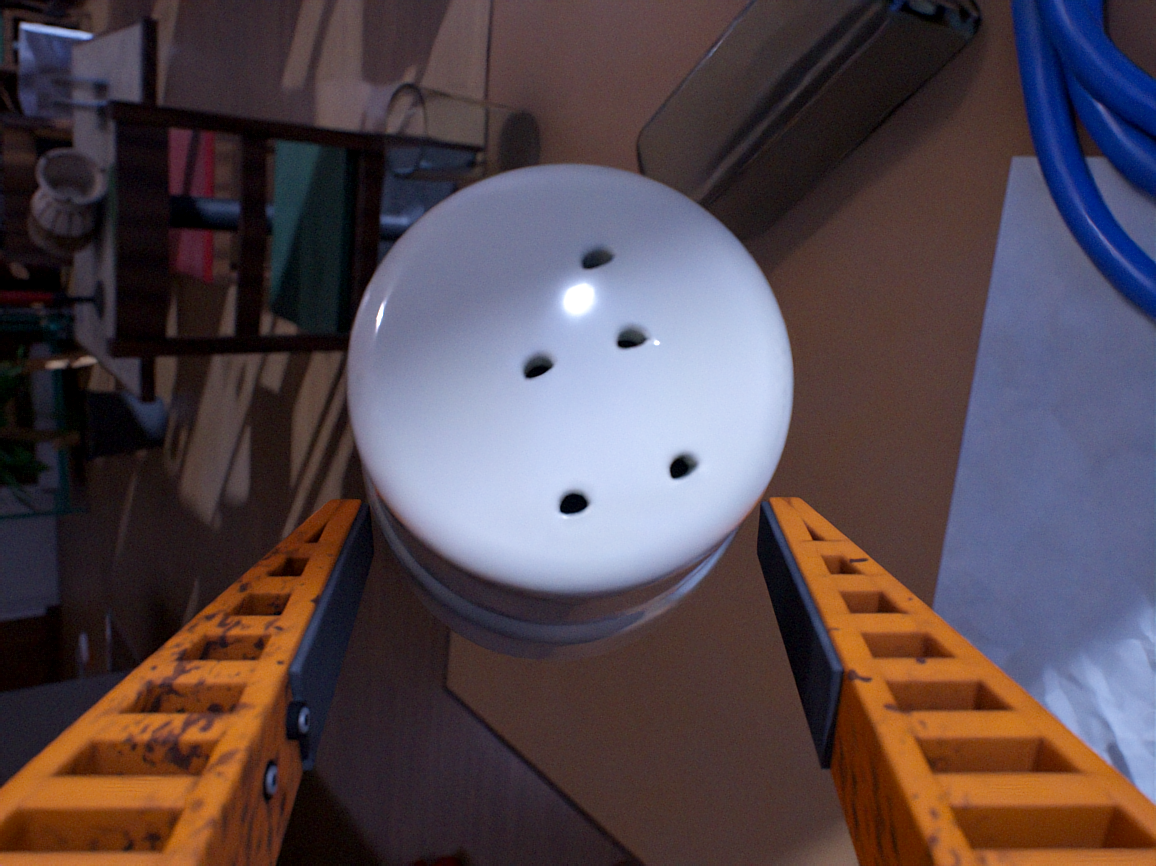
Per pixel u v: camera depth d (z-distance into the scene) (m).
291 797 0.095
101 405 4.525
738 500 0.092
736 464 0.092
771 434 0.094
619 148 0.670
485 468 0.091
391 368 0.093
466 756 2.434
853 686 0.091
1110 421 0.413
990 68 0.450
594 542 0.090
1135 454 0.406
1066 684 0.434
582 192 0.097
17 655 7.703
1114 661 0.417
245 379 3.709
